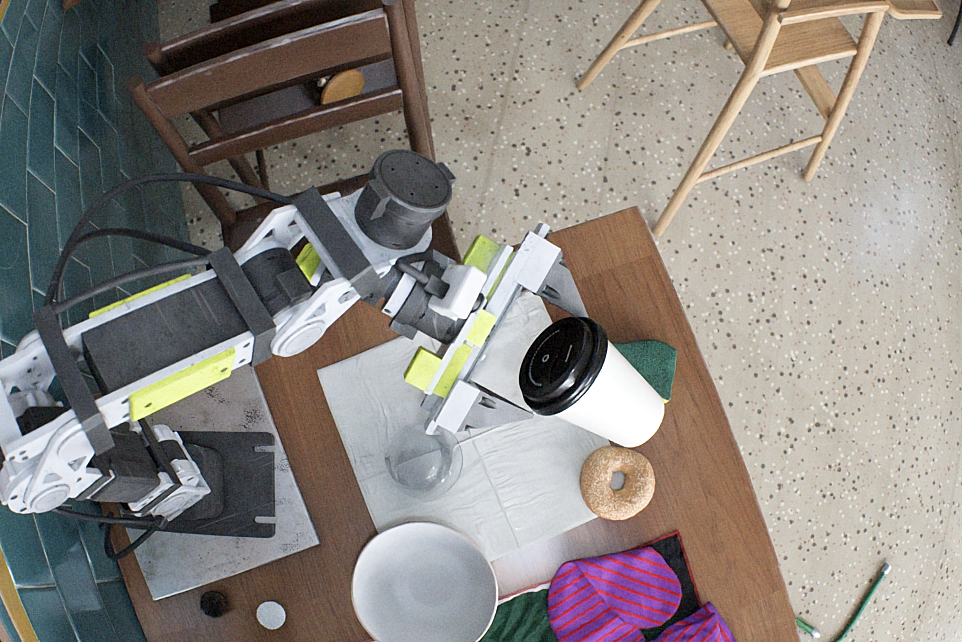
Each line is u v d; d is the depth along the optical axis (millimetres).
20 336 726
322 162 1719
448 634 735
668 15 1829
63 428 372
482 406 593
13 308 724
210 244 1670
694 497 797
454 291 494
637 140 1730
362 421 820
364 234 514
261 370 835
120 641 692
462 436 816
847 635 1428
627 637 755
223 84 875
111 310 429
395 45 907
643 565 770
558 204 1688
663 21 1823
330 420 821
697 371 832
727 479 801
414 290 552
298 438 816
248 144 1013
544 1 1837
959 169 1731
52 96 968
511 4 1834
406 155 508
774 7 955
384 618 740
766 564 776
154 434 637
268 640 757
